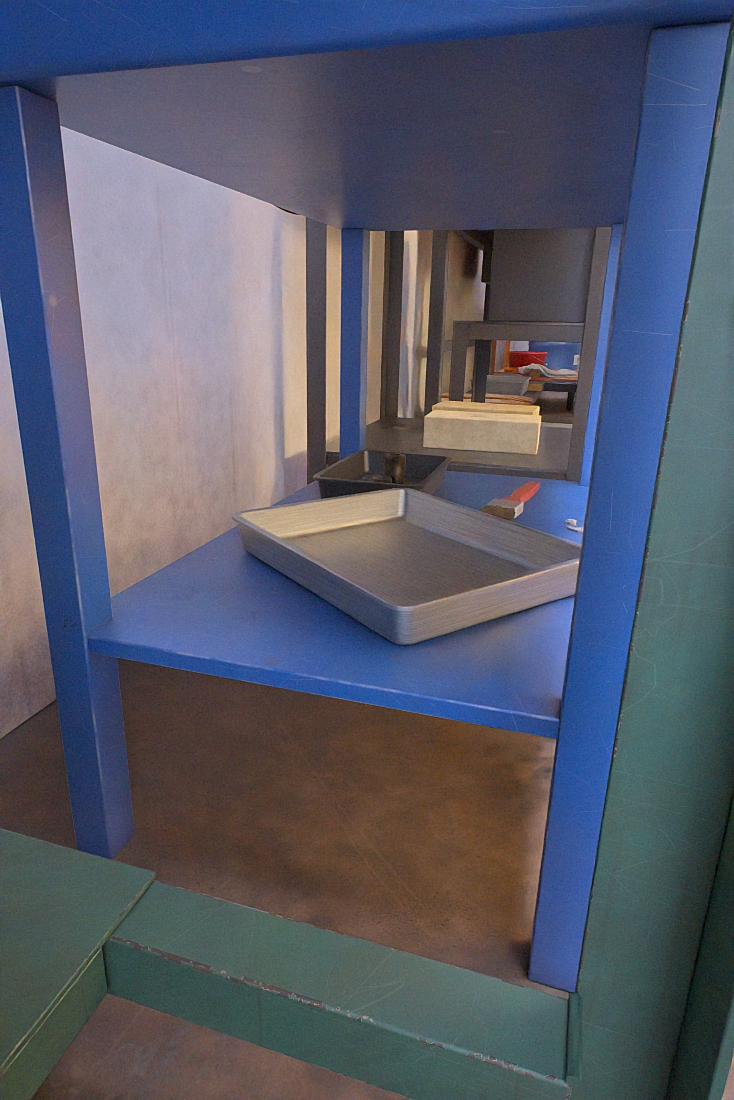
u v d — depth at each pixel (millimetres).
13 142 426
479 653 519
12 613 762
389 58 359
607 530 388
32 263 447
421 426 1708
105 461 882
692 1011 290
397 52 351
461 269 3020
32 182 434
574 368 5102
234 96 427
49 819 649
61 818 651
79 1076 433
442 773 726
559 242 1697
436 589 629
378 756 752
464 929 542
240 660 501
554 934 481
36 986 312
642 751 270
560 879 467
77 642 535
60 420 480
